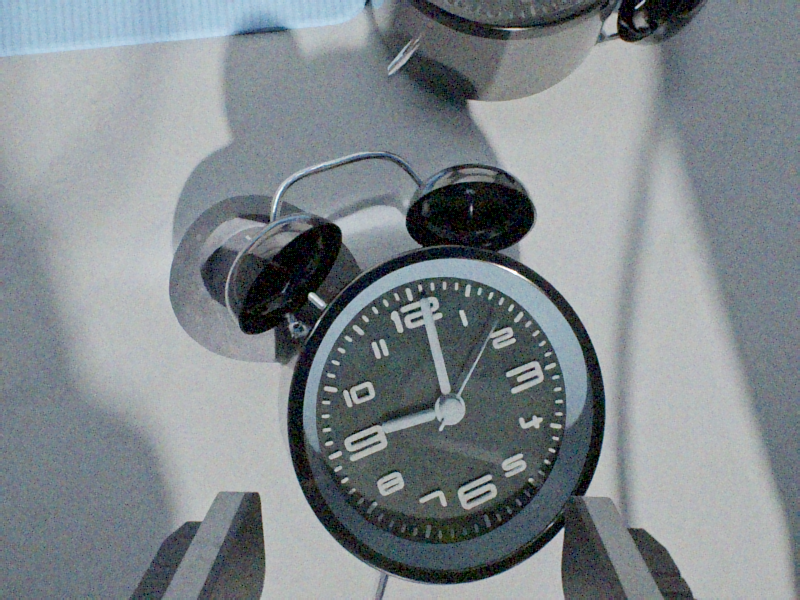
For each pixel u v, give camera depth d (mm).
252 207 243
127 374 254
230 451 250
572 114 280
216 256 254
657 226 273
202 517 246
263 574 113
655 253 271
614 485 254
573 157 277
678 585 90
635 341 264
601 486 254
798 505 256
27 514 244
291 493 249
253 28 278
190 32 276
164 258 263
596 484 254
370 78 280
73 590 240
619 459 256
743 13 292
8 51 272
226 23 278
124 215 265
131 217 265
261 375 256
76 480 246
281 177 270
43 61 275
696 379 263
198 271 236
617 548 92
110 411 251
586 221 272
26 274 259
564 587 111
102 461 248
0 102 271
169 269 262
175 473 248
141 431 250
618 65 285
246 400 254
